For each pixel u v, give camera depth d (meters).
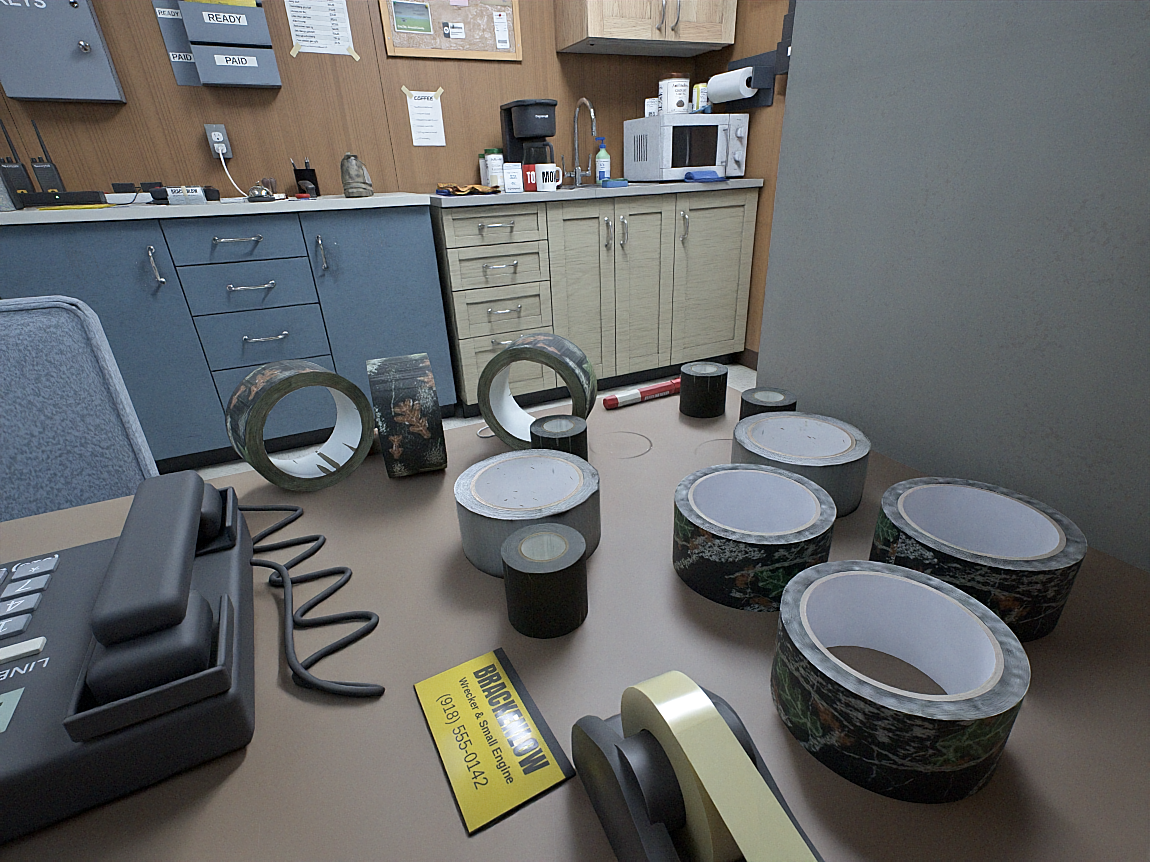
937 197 0.483
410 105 2.475
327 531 0.454
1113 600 0.354
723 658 0.322
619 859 0.226
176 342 1.990
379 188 2.541
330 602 0.378
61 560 0.362
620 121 2.888
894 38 0.488
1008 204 0.438
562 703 0.299
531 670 0.320
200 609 0.279
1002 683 0.241
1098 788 0.253
